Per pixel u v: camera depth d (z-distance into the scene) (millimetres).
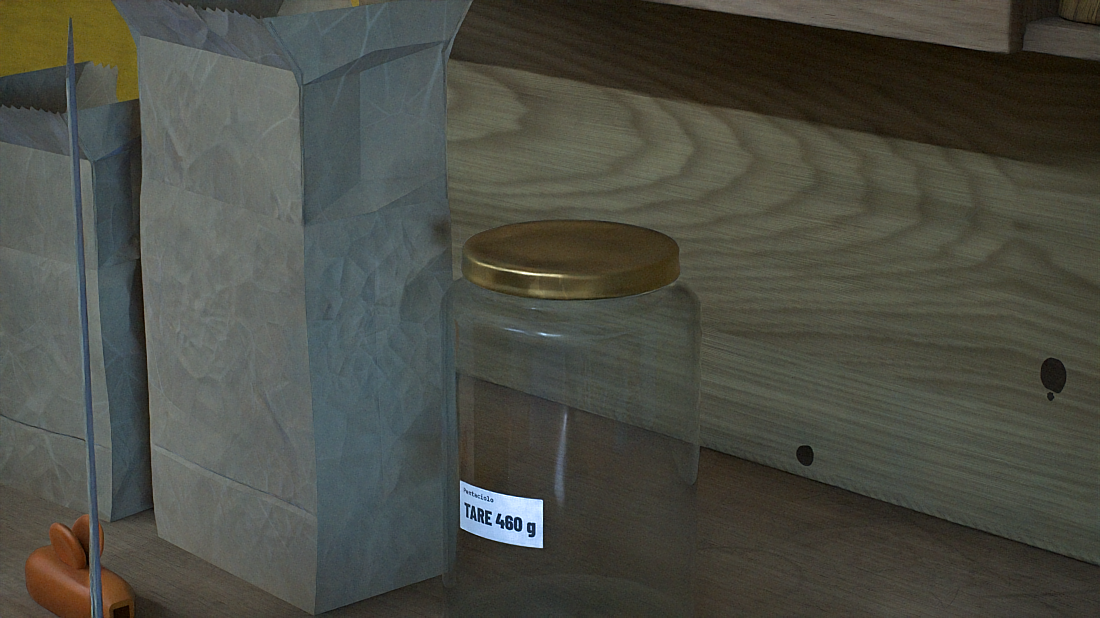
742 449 1218
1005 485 1111
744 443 1217
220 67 1012
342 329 1011
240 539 1063
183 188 1050
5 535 1121
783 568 1085
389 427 1041
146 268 1084
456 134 1316
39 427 1152
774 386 1195
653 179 1223
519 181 1290
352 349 1018
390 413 1040
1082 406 1074
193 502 1087
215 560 1086
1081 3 959
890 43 1106
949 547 1109
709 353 1221
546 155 1272
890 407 1148
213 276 1041
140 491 1147
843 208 1144
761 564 1090
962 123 1088
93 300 1108
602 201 1251
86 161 1094
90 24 1573
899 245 1126
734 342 1208
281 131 987
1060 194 1060
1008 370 1098
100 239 1104
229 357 1045
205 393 1062
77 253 824
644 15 1206
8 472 1179
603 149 1243
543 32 1256
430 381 1049
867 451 1163
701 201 1204
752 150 1175
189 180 1043
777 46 1152
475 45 1292
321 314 1001
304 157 982
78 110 1079
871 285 1142
